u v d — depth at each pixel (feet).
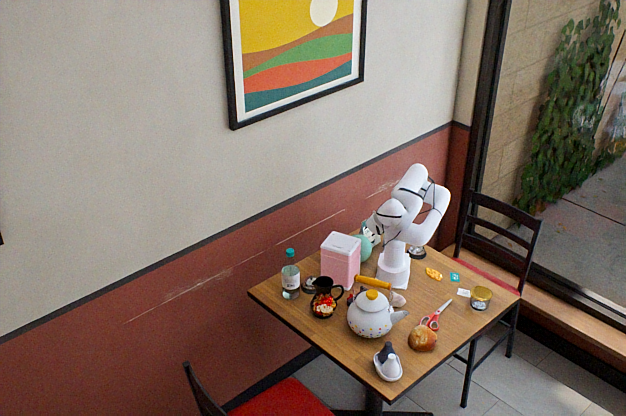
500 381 10.703
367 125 9.511
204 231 8.147
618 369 10.478
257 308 9.486
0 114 5.857
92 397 7.991
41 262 6.751
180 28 6.754
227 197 8.181
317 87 8.424
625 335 10.163
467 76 10.477
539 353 11.221
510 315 11.674
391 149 10.159
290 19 7.657
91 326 7.536
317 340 7.986
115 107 6.611
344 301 8.572
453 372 10.858
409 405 10.287
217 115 7.546
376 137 9.774
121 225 7.250
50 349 7.273
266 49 7.593
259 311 9.546
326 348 7.877
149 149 7.096
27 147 6.152
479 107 10.606
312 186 9.220
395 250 8.559
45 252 6.735
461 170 11.296
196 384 7.163
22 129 6.050
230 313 9.120
